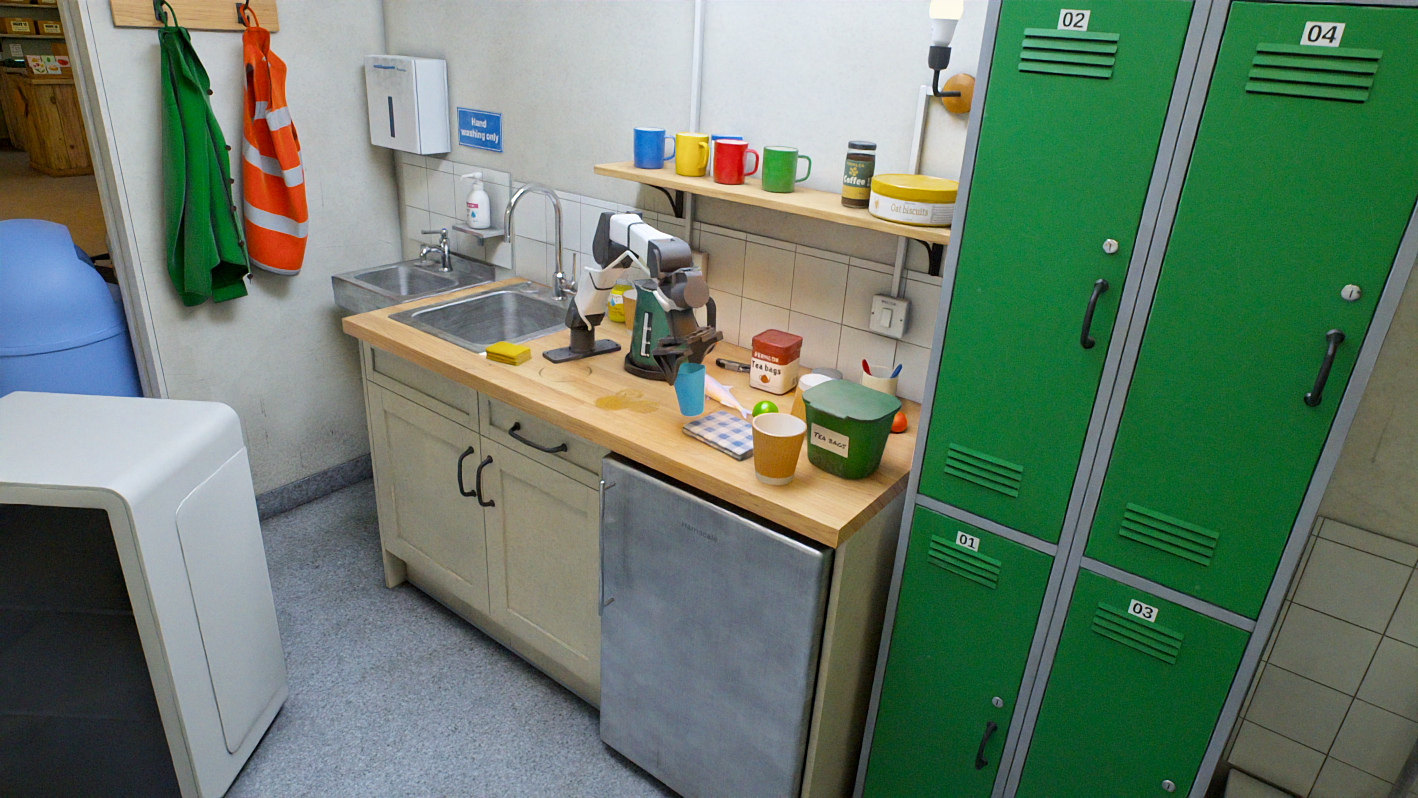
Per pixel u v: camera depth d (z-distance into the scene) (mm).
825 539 1471
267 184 2557
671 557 1729
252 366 2765
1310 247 1068
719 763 1825
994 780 1606
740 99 2046
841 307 2031
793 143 1993
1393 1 953
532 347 2155
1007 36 1218
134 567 1548
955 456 1460
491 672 2335
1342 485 1507
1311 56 1012
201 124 2308
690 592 1724
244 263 2480
